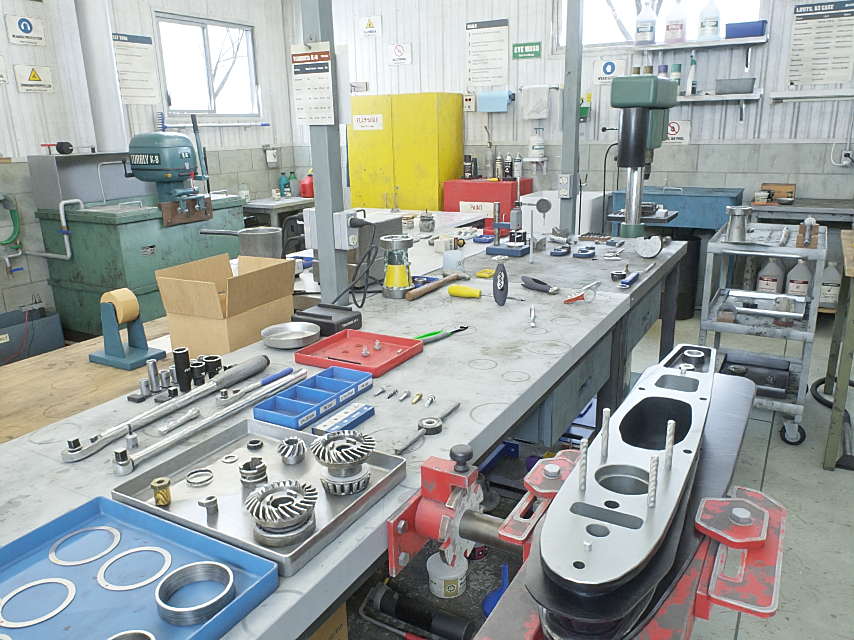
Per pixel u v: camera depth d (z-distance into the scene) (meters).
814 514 2.444
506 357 1.485
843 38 4.321
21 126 4.451
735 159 4.811
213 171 5.904
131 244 4.184
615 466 0.768
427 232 3.225
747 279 4.481
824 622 1.923
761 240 3.095
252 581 0.765
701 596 0.681
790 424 2.931
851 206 4.173
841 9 4.288
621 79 2.840
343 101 1.821
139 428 1.173
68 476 1.015
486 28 5.461
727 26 4.435
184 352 1.294
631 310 2.140
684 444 0.809
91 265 4.316
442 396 1.280
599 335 1.741
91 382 1.671
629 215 3.087
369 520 0.884
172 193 4.403
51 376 1.719
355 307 1.922
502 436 1.283
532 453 2.648
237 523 0.879
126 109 5.105
